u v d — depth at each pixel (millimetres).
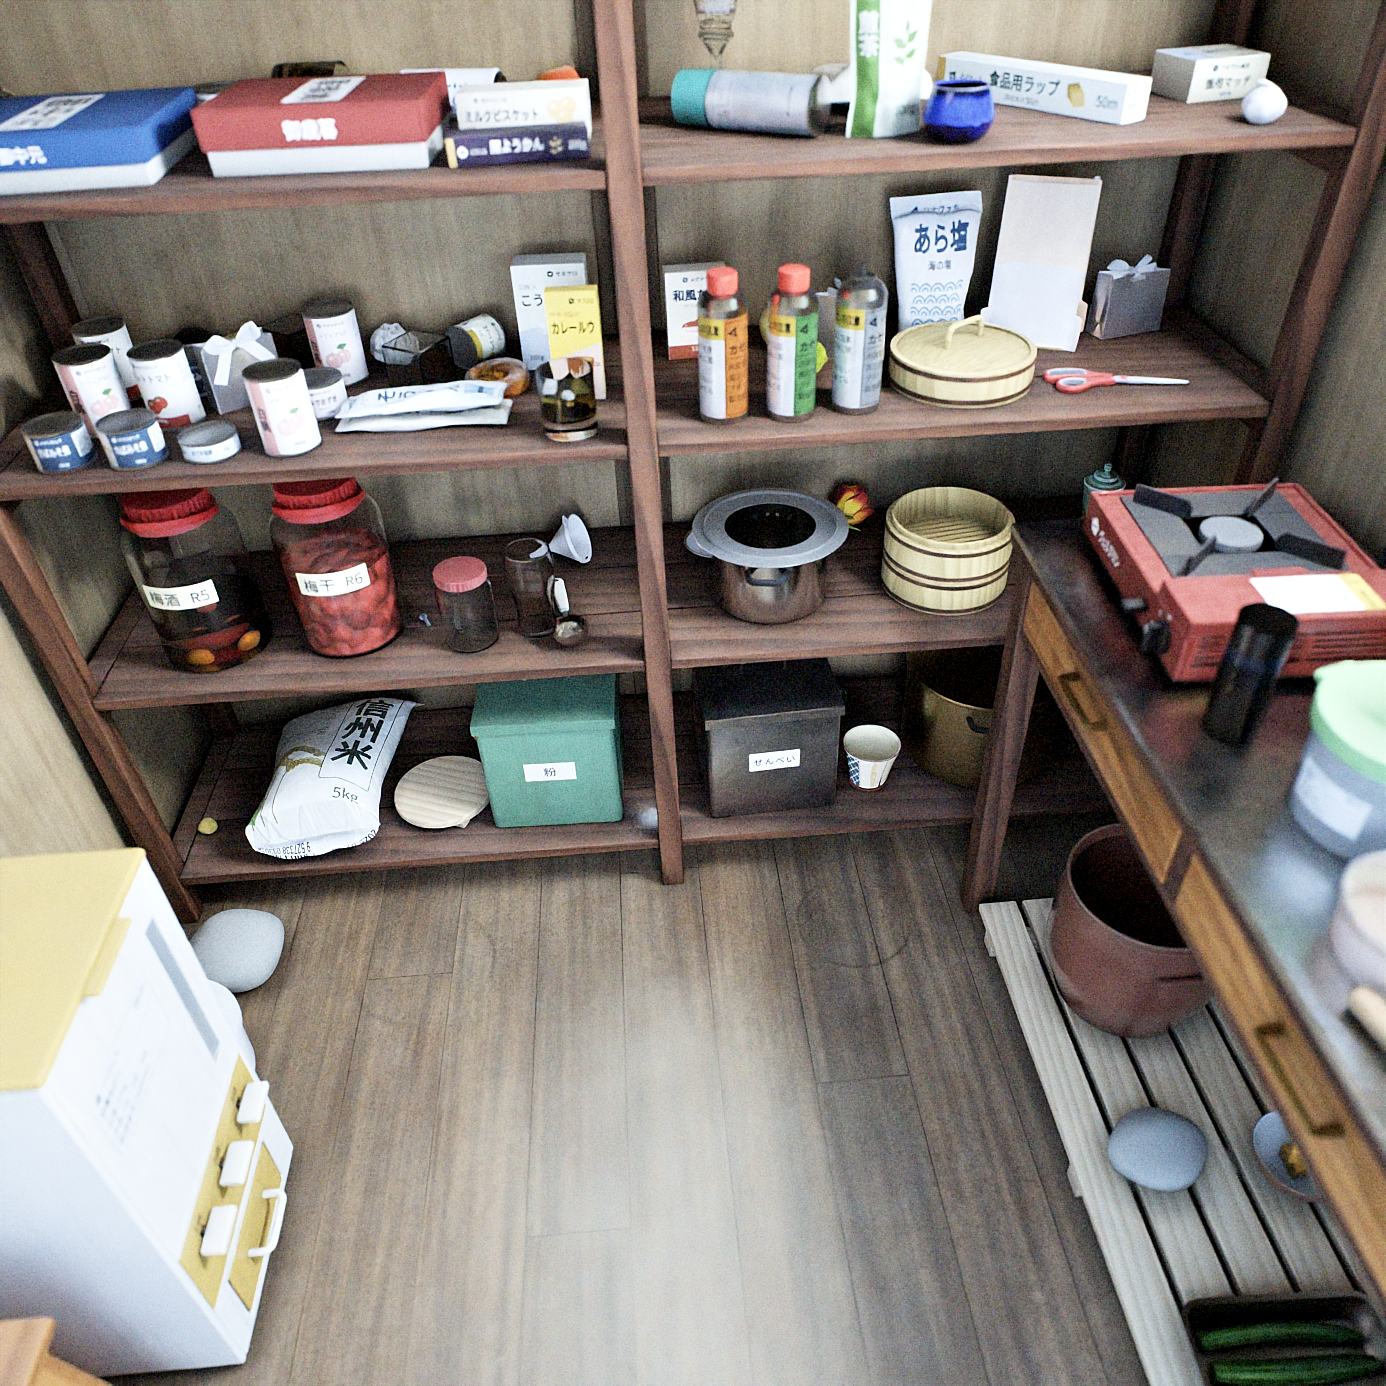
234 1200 1492
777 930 2053
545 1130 1754
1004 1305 1524
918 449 2109
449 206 1772
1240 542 1382
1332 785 1045
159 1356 1452
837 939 2032
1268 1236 1584
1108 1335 1489
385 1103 1802
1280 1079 976
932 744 2139
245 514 2089
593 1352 1496
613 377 1761
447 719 2383
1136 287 1783
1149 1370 1413
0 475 1561
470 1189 1682
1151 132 1389
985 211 1840
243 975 1933
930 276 1740
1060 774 2176
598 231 1809
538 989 1968
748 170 1344
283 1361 1501
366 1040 1898
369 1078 1839
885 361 1772
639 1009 1927
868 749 2192
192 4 1576
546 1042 1881
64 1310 1350
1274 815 1121
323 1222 1650
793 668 2061
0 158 1318
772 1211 1639
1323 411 1587
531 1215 1647
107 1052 1190
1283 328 1556
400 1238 1627
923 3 1342
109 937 1196
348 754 2075
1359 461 1517
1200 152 1370
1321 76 1536
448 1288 1568
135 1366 1466
